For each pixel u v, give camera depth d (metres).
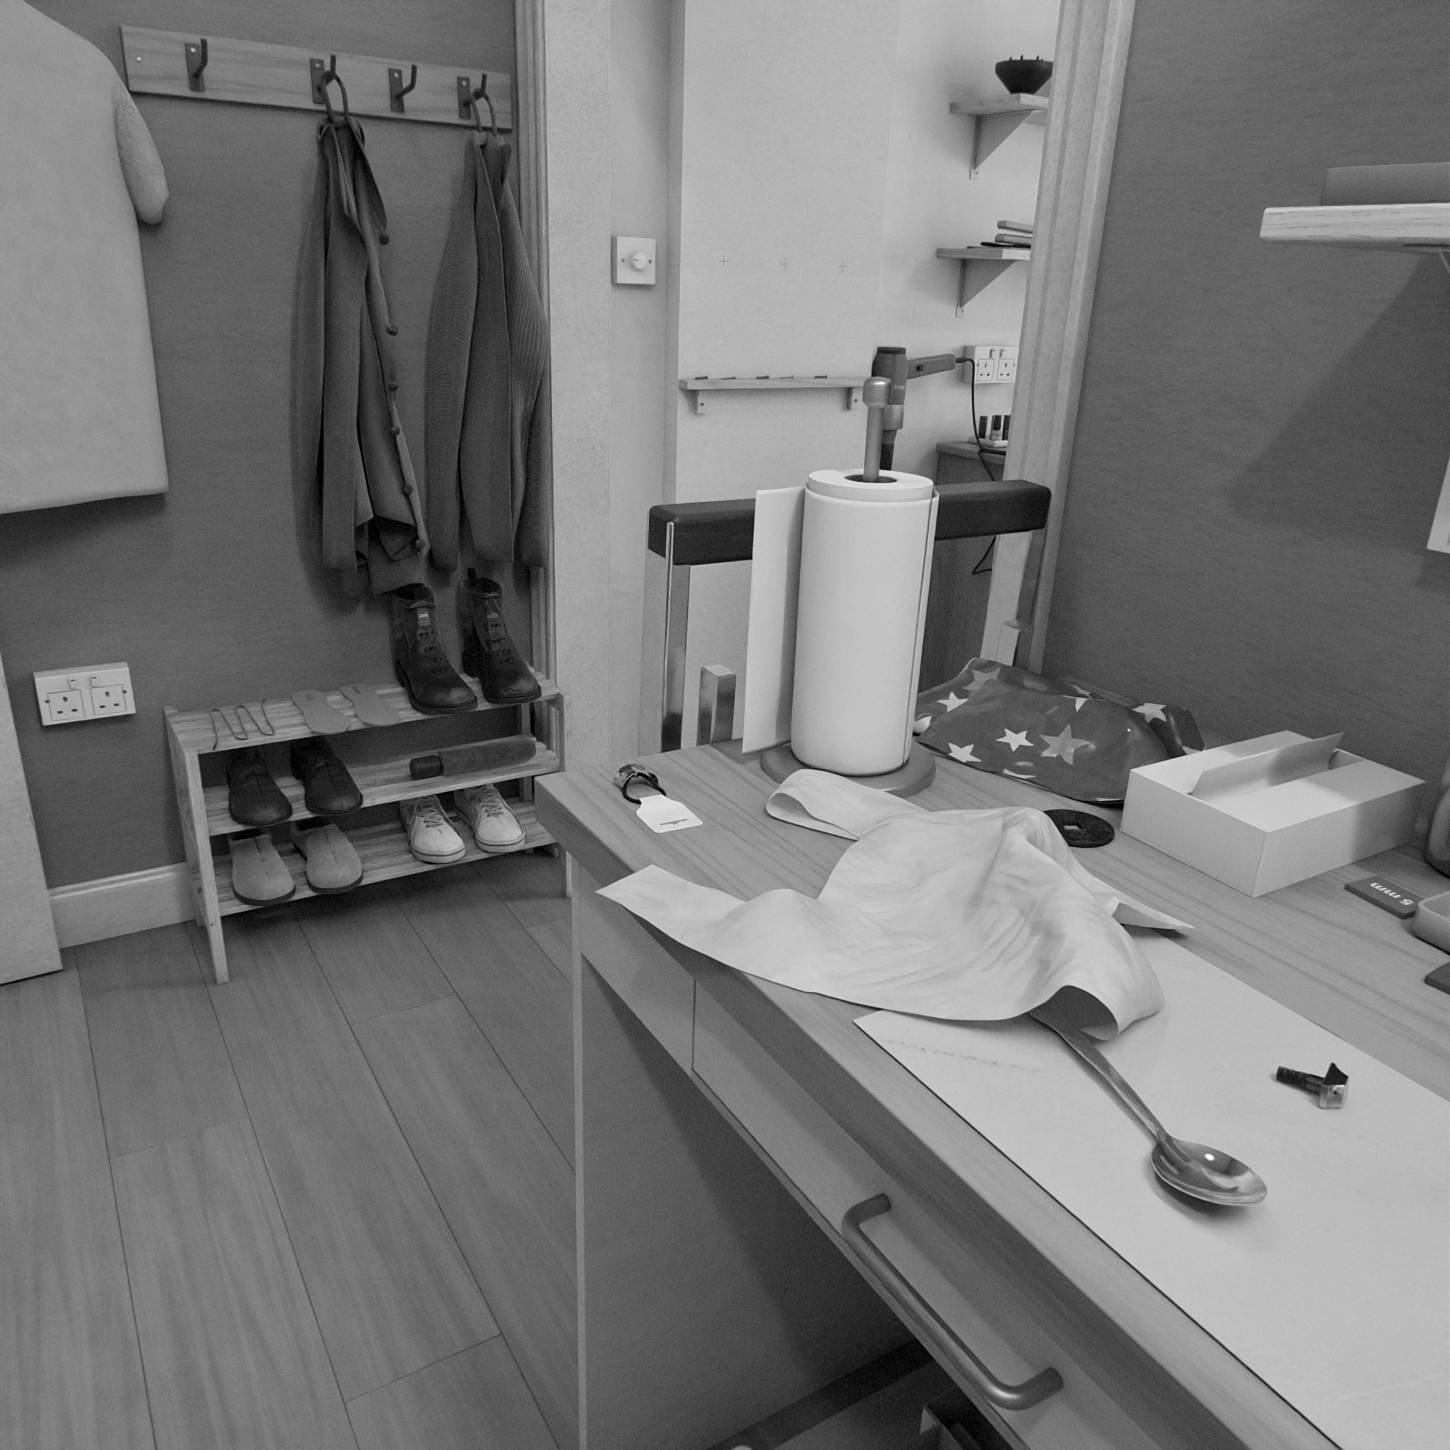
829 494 0.864
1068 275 1.132
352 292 1.971
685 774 0.950
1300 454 0.975
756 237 2.415
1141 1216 0.514
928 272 2.736
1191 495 1.071
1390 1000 0.684
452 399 2.126
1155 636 1.131
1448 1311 0.472
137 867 2.245
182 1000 2.068
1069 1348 0.490
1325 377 0.946
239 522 2.135
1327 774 0.871
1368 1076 0.613
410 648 2.244
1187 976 0.695
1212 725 1.091
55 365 1.787
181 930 2.281
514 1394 1.373
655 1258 1.168
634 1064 1.067
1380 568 0.933
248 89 1.907
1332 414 0.946
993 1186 0.530
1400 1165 0.551
